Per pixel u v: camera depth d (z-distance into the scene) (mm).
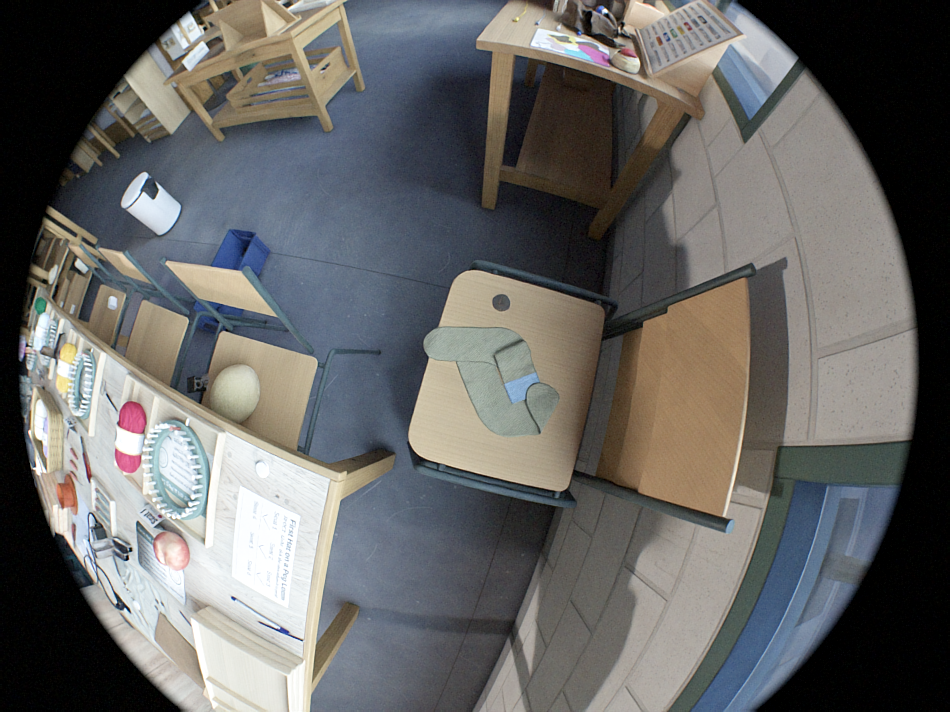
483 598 1117
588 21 565
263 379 822
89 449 468
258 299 601
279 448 497
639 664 358
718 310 371
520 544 1163
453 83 1610
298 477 488
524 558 1151
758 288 397
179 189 1493
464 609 1106
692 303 429
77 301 1188
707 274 569
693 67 463
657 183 880
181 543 419
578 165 1143
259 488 482
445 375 645
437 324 1313
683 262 681
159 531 448
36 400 416
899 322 110
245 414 733
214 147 1556
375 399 1258
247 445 495
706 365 376
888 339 129
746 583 256
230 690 327
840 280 211
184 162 1549
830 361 229
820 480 206
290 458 493
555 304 673
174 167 1547
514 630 1042
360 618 1085
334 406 1251
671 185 777
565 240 1389
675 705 218
